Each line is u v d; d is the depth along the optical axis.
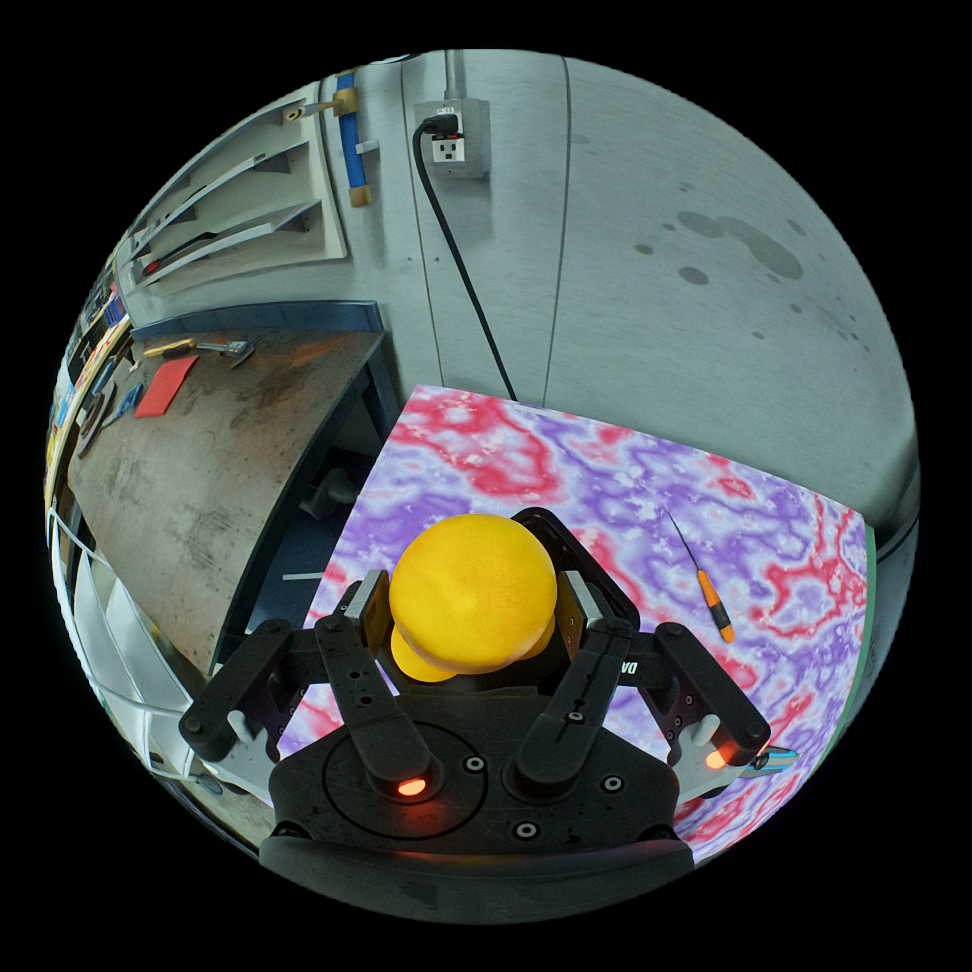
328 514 0.838
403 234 0.418
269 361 0.542
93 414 0.516
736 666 0.278
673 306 0.397
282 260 0.454
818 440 0.447
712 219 0.264
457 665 0.122
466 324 0.542
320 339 0.557
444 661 0.122
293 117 0.143
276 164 0.262
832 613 0.279
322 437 0.502
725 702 0.063
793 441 0.483
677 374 0.489
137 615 0.899
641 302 0.412
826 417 0.399
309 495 0.797
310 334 0.568
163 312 0.651
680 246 0.319
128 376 0.627
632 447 0.407
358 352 0.530
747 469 0.388
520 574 0.125
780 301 0.303
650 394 0.545
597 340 0.494
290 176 0.304
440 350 0.608
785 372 0.388
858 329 0.228
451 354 0.610
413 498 0.385
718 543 0.345
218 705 0.057
